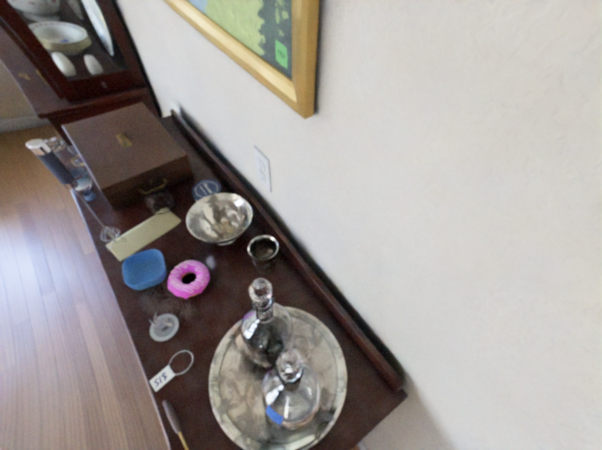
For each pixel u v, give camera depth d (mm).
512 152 314
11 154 2514
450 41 317
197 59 907
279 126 680
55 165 717
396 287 587
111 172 998
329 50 456
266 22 526
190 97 1135
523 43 276
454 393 591
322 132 558
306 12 423
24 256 1959
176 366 739
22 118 2662
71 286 1832
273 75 564
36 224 2107
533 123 291
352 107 468
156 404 693
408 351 659
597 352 352
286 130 662
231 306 827
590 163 277
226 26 646
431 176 406
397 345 687
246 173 1005
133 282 859
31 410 1486
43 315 1733
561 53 264
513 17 276
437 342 560
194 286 823
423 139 391
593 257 307
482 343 469
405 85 378
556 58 266
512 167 321
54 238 2038
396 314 631
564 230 312
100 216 1016
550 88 274
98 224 996
